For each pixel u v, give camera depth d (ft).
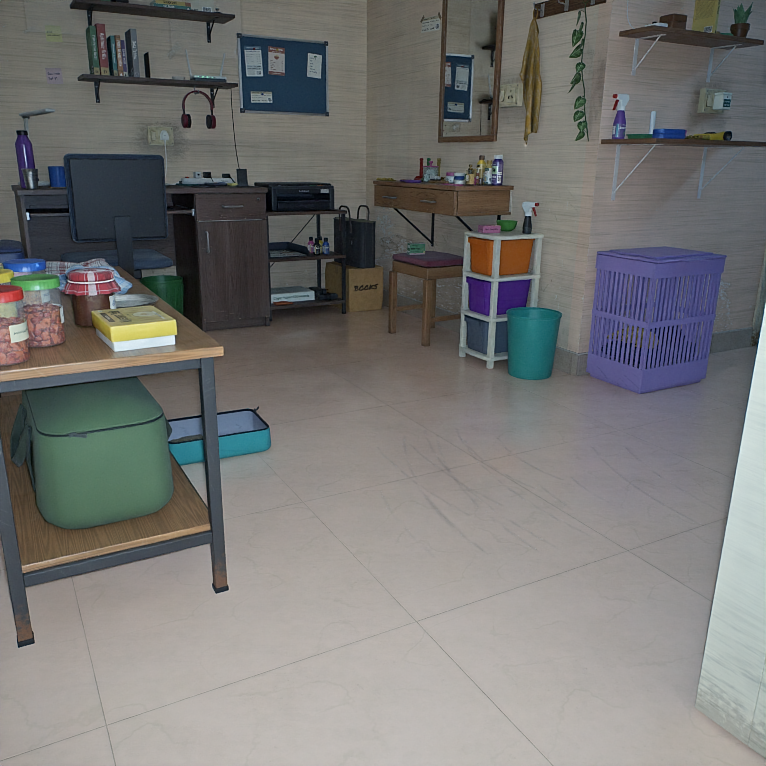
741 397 9.604
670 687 4.288
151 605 5.008
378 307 14.872
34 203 12.353
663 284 9.257
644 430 8.382
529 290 11.134
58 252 12.741
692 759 3.773
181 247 13.235
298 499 6.586
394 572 5.444
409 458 7.517
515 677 4.355
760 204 11.428
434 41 12.454
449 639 4.692
